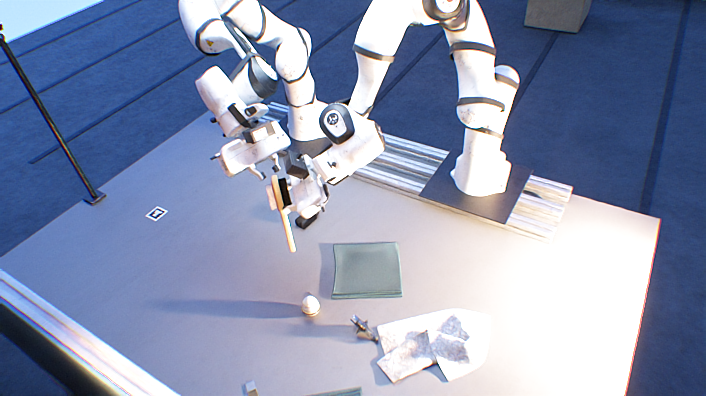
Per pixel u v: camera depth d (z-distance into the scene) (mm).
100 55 4958
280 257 1490
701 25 4379
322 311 1330
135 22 5571
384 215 1590
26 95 4425
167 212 1689
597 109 3526
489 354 1196
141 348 1289
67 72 4719
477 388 1135
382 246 1479
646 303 2299
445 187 1600
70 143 3758
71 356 605
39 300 676
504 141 3330
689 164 3003
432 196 1573
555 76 3920
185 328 1325
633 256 1384
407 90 3944
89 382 699
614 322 1234
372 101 1304
